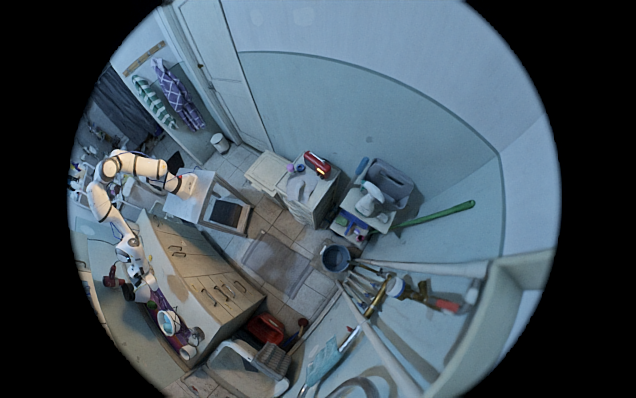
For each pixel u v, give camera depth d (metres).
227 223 1.380
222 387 0.401
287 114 0.849
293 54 0.457
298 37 0.375
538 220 0.088
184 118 1.254
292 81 0.598
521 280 0.070
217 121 1.704
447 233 0.428
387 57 0.309
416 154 0.551
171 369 0.284
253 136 1.701
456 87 0.245
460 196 0.439
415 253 0.576
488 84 0.162
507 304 0.073
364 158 0.518
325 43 0.363
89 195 0.178
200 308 0.568
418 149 0.524
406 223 0.732
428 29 0.165
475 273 0.180
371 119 0.559
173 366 0.315
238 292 1.027
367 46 0.309
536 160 0.106
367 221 0.706
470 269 0.197
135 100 1.285
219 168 1.914
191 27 0.460
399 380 0.134
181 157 2.051
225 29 0.393
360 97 0.499
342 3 0.207
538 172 0.100
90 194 0.182
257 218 1.650
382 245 1.064
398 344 0.293
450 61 0.199
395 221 1.092
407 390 0.100
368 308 0.518
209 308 0.625
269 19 0.325
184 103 1.137
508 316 0.064
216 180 0.977
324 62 0.437
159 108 0.894
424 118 0.403
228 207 1.439
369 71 0.385
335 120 0.686
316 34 0.341
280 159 1.266
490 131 0.248
